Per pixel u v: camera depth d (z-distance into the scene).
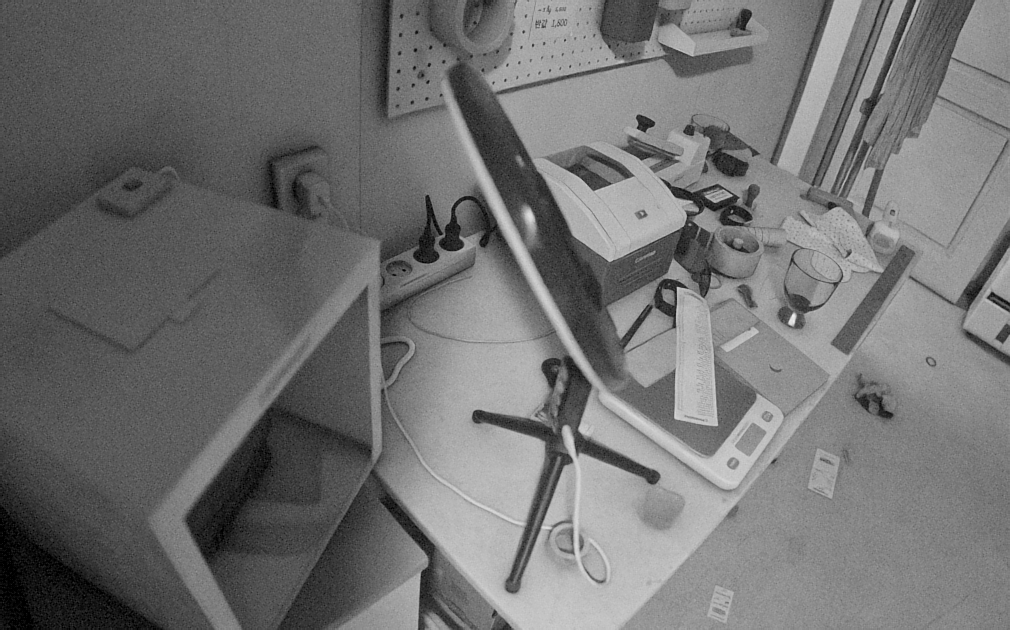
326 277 0.493
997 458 1.764
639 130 1.096
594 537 0.671
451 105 0.371
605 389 0.411
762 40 1.282
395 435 0.750
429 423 0.770
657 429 0.773
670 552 0.662
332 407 0.707
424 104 0.853
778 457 1.714
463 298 0.958
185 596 0.392
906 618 1.326
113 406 0.370
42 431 0.344
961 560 1.461
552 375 0.841
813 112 2.820
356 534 0.642
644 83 1.244
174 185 0.575
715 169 1.408
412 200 0.972
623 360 0.412
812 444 1.761
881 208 2.560
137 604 0.499
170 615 0.462
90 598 0.531
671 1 1.000
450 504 0.686
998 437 1.839
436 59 0.821
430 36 0.792
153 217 0.531
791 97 1.894
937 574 1.425
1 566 0.563
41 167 0.546
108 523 0.360
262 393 0.412
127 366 0.397
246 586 0.572
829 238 1.209
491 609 1.142
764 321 0.996
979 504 1.614
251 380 0.404
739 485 0.740
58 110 0.530
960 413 1.916
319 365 0.668
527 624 0.586
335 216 0.879
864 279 1.134
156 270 0.473
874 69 2.346
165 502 0.328
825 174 2.763
